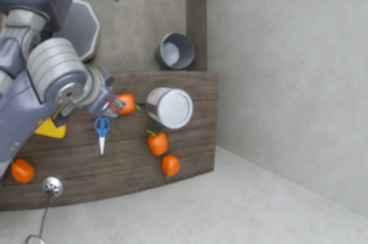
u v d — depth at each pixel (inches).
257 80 35.67
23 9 8.98
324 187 23.50
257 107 36.68
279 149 32.45
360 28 15.03
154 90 25.78
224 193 28.51
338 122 21.23
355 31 15.92
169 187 30.56
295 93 28.05
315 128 25.15
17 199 17.48
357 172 18.15
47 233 15.82
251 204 25.00
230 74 42.90
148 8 50.96
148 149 27.87
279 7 26.95
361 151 17.71
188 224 21.50
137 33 51.41
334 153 22.04
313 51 23.37
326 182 23.21
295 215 20.87
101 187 24.89
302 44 24.92
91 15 35.09
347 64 18.52
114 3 45.12
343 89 19.86
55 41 5.88
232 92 43.16
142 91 25.52
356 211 17.37
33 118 6.05
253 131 38.45
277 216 21.44
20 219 16.24
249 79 37.65
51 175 20.44
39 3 9.20
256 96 36.55
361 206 16.71
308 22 22.74
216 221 21.92
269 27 30.26
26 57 11.08
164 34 55.97
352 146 19.14
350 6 15.22
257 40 33.69
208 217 22.81
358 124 18.12
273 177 32.43
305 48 24.59
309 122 26.13
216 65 47.25
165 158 27.75
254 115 37.71
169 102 22.34
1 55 8.32
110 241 17.38
